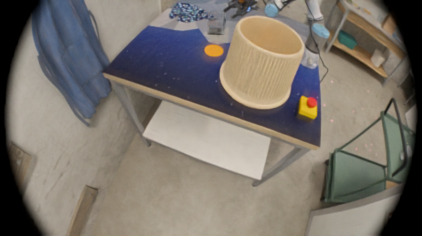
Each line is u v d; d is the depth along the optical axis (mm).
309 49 746
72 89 614
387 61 2227
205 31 883
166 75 709
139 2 897
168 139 1227
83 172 875
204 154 1191
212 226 1145
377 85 2148
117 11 763
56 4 363
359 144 1547
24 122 418
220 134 1273
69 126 705
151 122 1284
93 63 678
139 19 980
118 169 1302
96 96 823
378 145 1550
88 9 572
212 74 725
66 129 687
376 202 561
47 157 574
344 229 712
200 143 1229
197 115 1338
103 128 1006
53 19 390
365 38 2213
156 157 1387
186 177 1326
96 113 903
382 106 1905
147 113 1581
